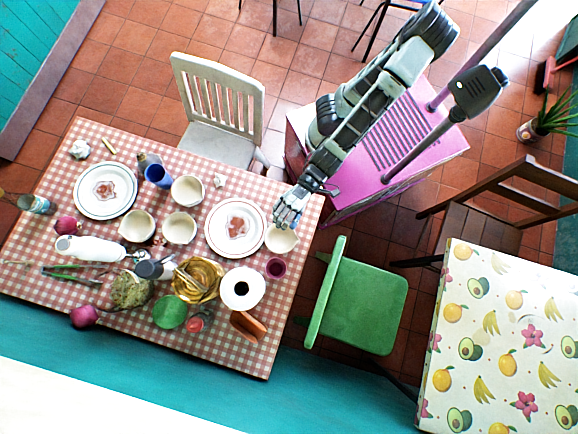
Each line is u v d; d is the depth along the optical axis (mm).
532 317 1129
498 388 1067
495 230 1513
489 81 630
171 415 657
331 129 1151
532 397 1068
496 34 995
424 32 712
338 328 1382
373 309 1410
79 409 580
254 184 1173
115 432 547
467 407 1047
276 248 1106
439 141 1407
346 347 1772
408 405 1318
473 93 648
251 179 1176
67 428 520
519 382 1076
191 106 1461
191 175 1100
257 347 1046
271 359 1040
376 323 1397
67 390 629
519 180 2081
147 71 2081
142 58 2100
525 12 904
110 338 993
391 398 1344
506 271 1162
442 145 1406
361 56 2219
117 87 2040
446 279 1140
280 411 850
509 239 1508
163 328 1020
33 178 1870
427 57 731
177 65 1232
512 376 1079
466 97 656
